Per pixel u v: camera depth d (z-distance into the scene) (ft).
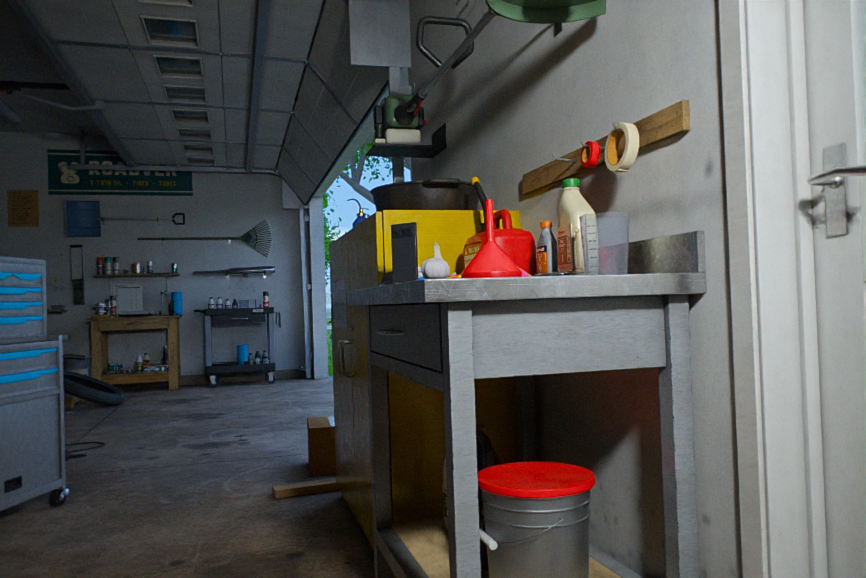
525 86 7.049
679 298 4.483
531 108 6.923
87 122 24.243
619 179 5.391
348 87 14.192
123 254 26.043
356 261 8.008
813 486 4.000
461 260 7.080
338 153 18.183
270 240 27.304
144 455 13.638
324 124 17.372
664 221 4.844
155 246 26.351
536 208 6.874
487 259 4.266
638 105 5.113
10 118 22.709
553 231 6.524
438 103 9.992
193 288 26.676
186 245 26.650
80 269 25.636
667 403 4.504
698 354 4.527
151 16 12.709
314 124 18.098
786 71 4.075
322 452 11.519
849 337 3.834
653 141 4.854
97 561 7.871
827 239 3.958
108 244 25.913
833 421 3.952
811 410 4.010
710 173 4.366
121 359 25.891
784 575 3.977
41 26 13.081
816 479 4.006
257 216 27.389
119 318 24.373
